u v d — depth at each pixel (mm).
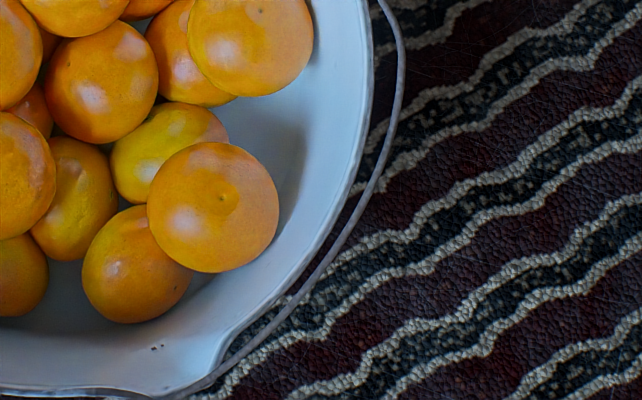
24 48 961
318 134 988
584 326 1079
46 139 1018
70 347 972
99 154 1017
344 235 871
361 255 1074
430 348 1069
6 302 984
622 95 1102
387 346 1067
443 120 1091
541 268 1082
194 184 941
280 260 920
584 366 1075
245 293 925
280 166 1060
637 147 1098
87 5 970
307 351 1063
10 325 1023
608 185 1093
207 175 944
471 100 1094
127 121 997
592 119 1099
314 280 866
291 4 979
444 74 1095
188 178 945
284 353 1062
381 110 1088
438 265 1077
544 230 1086
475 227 1082
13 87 963
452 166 1087
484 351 1072
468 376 1069
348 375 1063
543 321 1077
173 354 903
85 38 1003
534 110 1096
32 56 967
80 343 984
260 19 963
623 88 1103
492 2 1104
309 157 995
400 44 891
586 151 1095
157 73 1012
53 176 958
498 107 1095
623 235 1089
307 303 1067
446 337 1071
